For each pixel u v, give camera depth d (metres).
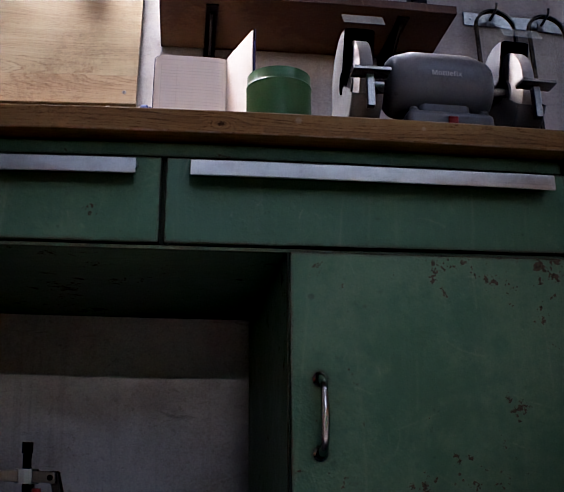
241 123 1.110
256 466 1.457
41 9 1.866
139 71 1.874
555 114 1.985
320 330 1.060
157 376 1.686
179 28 1.812
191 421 1.669
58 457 1.614
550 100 1.995
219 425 1.674
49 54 1.836
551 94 2.000
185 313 1.592
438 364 1.067
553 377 1.081
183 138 1.121
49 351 1.671
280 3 1.710
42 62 1.829
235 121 1.110
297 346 1.050
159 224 1.092
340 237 1.111
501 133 1.158
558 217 1.162
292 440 1.016
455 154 1.183
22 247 1.071
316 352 1.051
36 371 1.656
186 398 1.681
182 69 1.370
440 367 1.066
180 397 1.680
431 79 1.259
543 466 1.045
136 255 1.116
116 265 1.177
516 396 1.068
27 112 1.076
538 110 1.224
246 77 1.285
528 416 1.062
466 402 1.057
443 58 1.283
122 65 1.851
